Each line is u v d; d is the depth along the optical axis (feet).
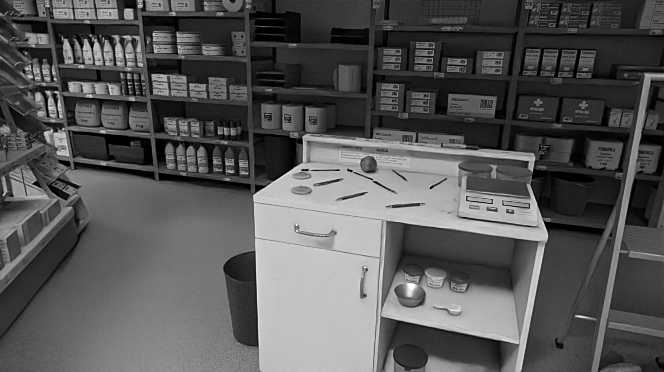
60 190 9.474
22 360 6.027
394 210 4.476
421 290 5.099
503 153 5.315
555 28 9.315
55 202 8.717
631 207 11.275
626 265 9.096
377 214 4.439
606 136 11.057
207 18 13.334
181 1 11.777
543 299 7.797
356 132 11.989
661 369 6.163
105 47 13.011
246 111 13.865
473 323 4.711
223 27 13.287
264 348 5.402
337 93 11.139
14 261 6.964
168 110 14.722
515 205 4.291
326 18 12.293
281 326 5.223
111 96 13.259
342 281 4.790
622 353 6.467
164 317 7.028
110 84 13.388
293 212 4.726
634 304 7.715
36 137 9.514
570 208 10.520
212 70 13.809
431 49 10.237
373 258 4.596
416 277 5.387
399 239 5.697
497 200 4.378
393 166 5.885
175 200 12.080
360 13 11.982
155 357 6.147
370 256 4.616
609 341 6.724
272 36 12.432
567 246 9.895
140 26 12.265
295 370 5.354
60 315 7.012
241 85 12.195
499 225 4.169
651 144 9.581
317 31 12.472
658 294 8.049
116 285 7.895
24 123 8.982
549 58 9.591
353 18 12.075
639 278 8.593
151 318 6.995
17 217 7.633
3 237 6.827
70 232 9.112
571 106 9.708
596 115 9.624
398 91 10.738
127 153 13.788
